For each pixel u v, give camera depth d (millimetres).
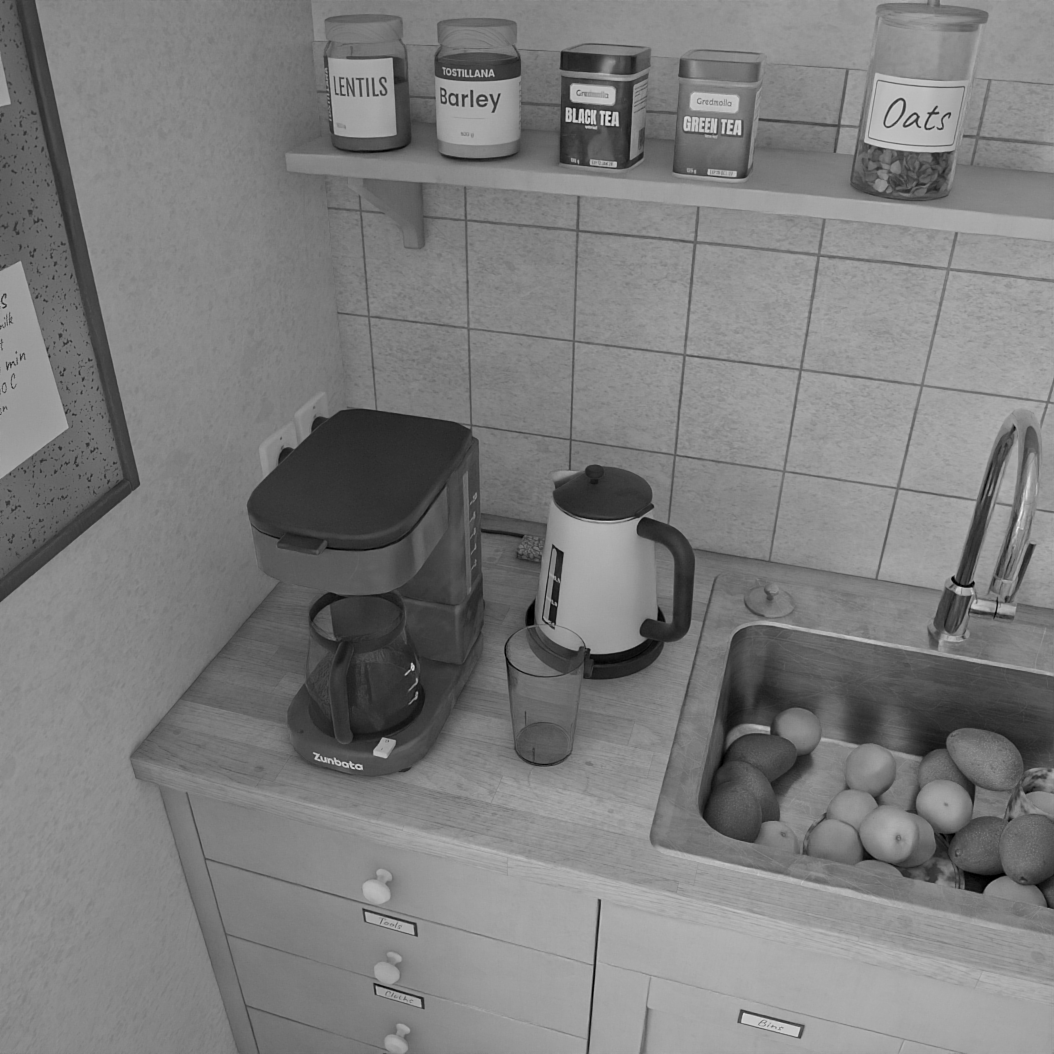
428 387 1463
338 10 1224
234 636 1302
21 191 819
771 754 1285
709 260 1247
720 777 1233
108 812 1102
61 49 849
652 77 1154
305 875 1196
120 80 927
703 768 1117
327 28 1061
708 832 1038
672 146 1154
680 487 1429
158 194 1012
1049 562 1325
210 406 1170
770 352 1287
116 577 1051
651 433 1398
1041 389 1210
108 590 1042
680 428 1381
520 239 1304
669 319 1303
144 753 1127
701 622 1334
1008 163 1092
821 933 944
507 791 1086
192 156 1055
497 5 1169
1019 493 1003
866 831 1139
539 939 1127
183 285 1080
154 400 1065
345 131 1100
